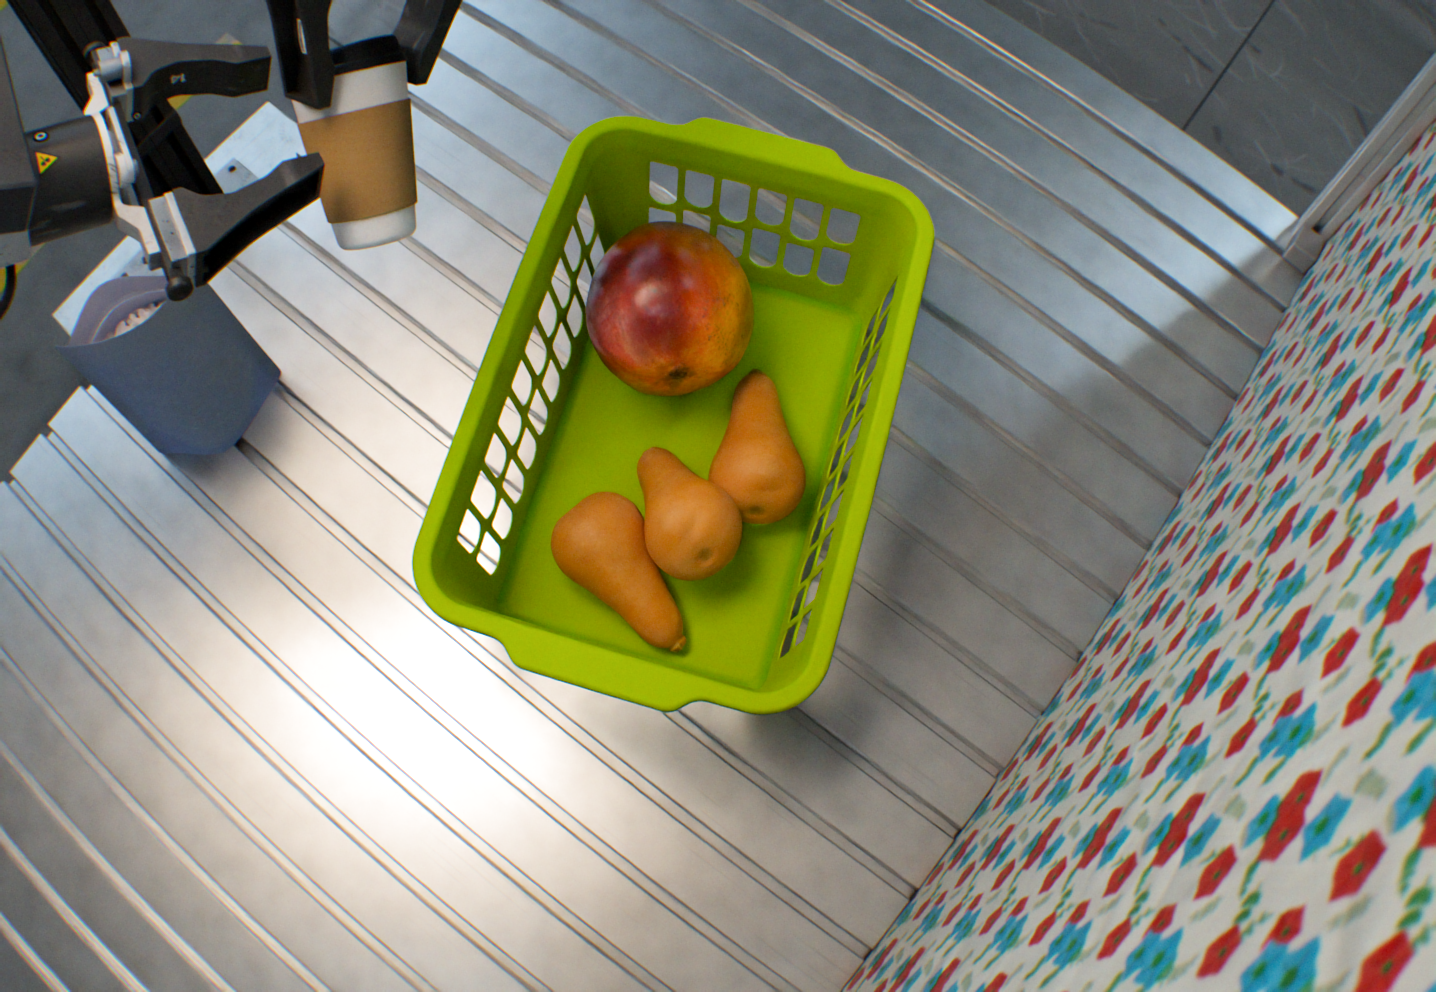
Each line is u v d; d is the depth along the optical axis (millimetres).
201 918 775
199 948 768
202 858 789
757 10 1028
